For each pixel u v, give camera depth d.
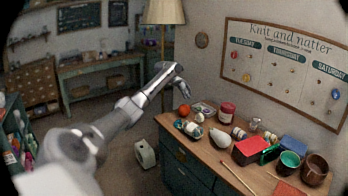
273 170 0.652
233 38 0.949
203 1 1.060
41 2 1.482
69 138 0.225
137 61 2.703
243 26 0.863
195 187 0.911
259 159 0.726
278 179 0.600
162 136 1.065
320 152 0.638
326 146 0.604
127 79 3.328
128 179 1.445
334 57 0.486
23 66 1.809
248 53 0.896
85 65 2.145
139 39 3.118
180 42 1.404
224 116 0.964
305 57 0.620
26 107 1.798
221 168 0.687
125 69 3.212
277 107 0.843
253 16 0.804
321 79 0.574
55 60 2.233
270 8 0.700
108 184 1.352
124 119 0.493
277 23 0.702
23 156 0.726
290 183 0.566
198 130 0.830
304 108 0.686
